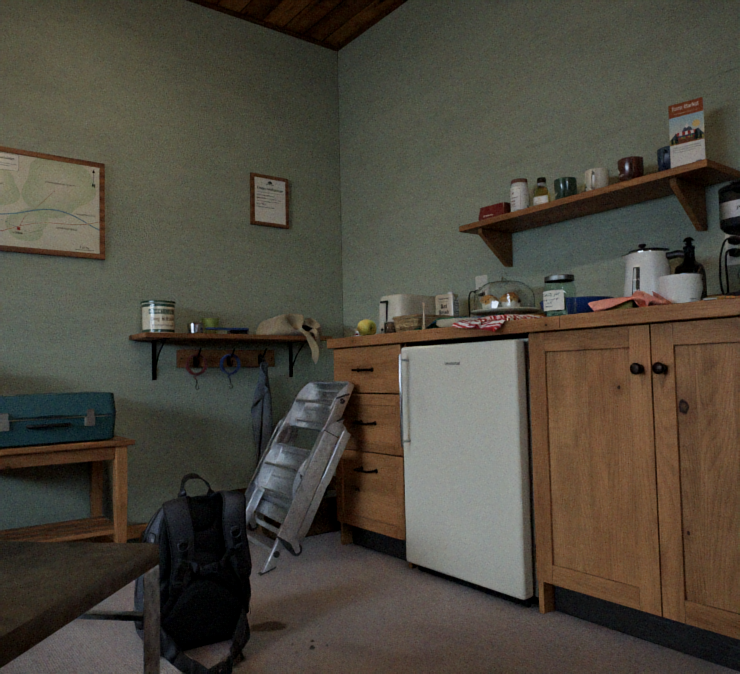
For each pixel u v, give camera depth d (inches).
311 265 144.73
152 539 68.46
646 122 90.39
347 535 111.02
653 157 89.55
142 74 123.97
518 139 108.55
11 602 34.20
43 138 112.90
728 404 60.16
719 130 82.51
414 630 73.05
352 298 146.21
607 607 72.56
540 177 98.81
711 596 61.21
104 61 119.84
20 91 111.07
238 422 132.14
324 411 108.82
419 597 83.77
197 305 128.19
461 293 118.84
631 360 67.59
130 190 121.42
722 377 60.62
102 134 118.95
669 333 64.37
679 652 65.89
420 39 128.65
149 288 122.65
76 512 112.94
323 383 114.48
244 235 135.15
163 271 124.44
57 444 96.69
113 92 120.50
